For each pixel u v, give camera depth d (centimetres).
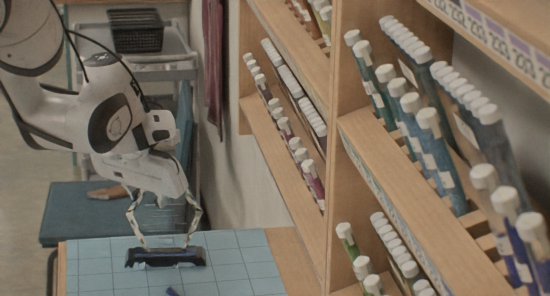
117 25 391.8
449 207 90.4
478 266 80.9
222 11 321.8
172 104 411.5
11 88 162.0
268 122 176.7
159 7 425.2
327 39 128.0
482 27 72.8
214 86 318.3
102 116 165.3
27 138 170.5
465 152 94.2
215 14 307.8
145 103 177.5
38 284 365.7
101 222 307.8
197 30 398.6
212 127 365.5
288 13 155.2
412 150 100.2
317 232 137.8
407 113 93.6
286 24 150.8
